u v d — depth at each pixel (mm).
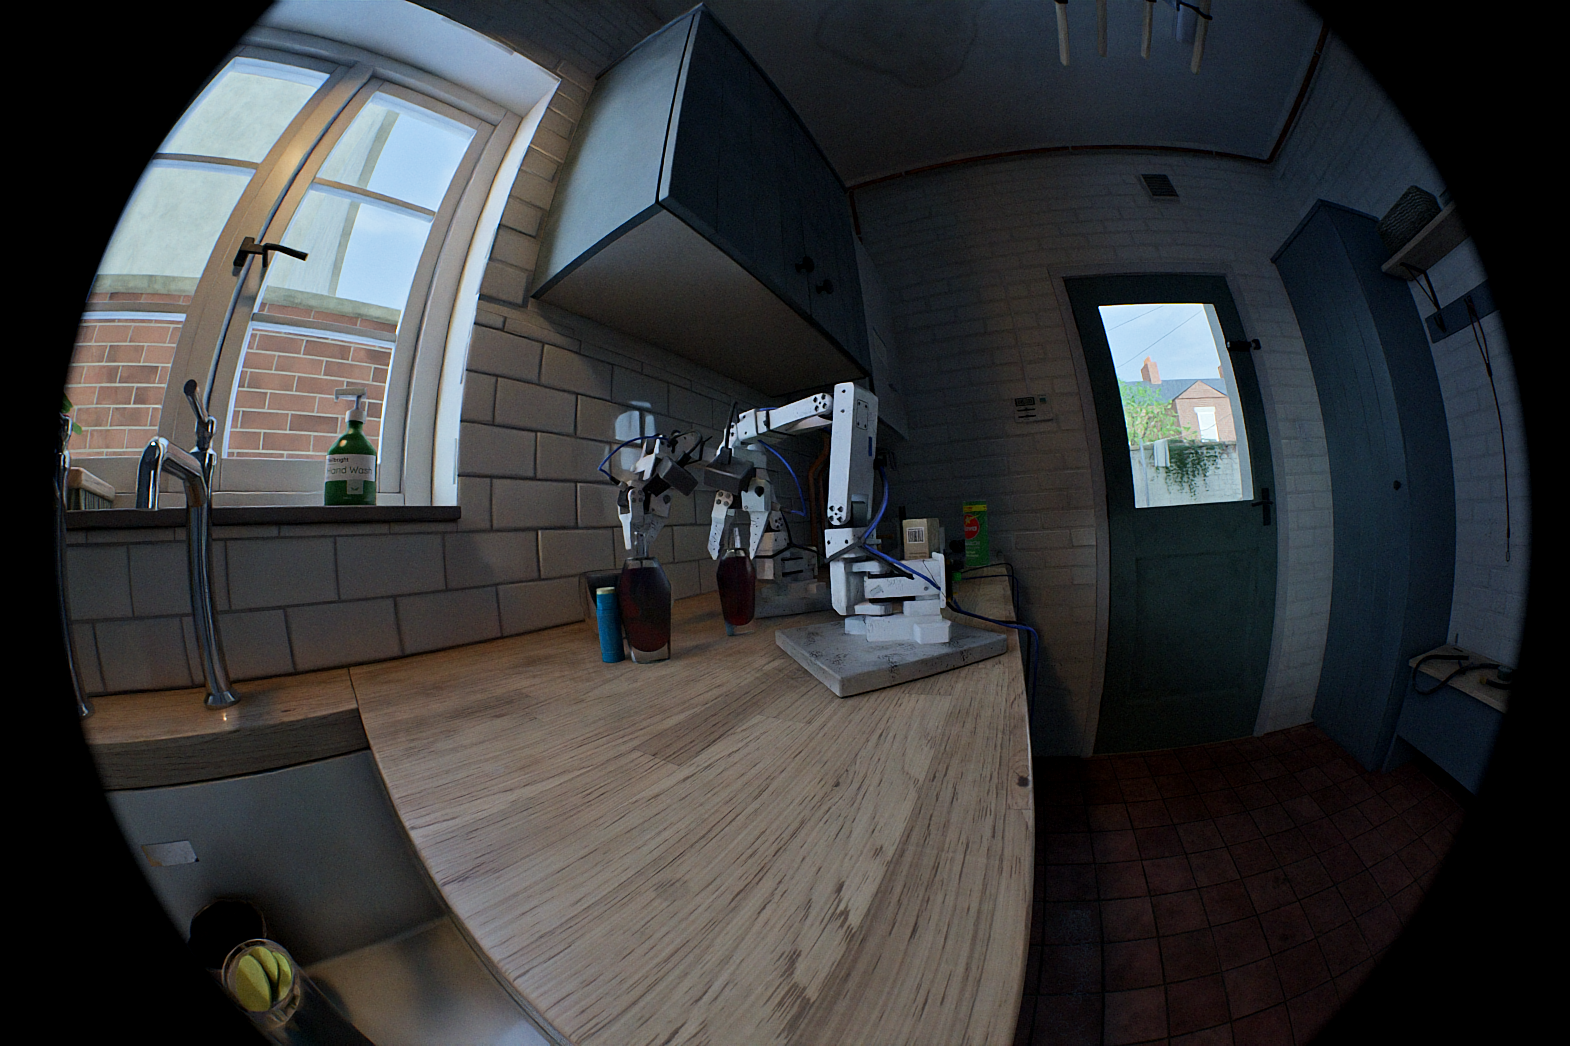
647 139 404
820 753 214
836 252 916
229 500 194
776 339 824
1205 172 802
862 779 183
